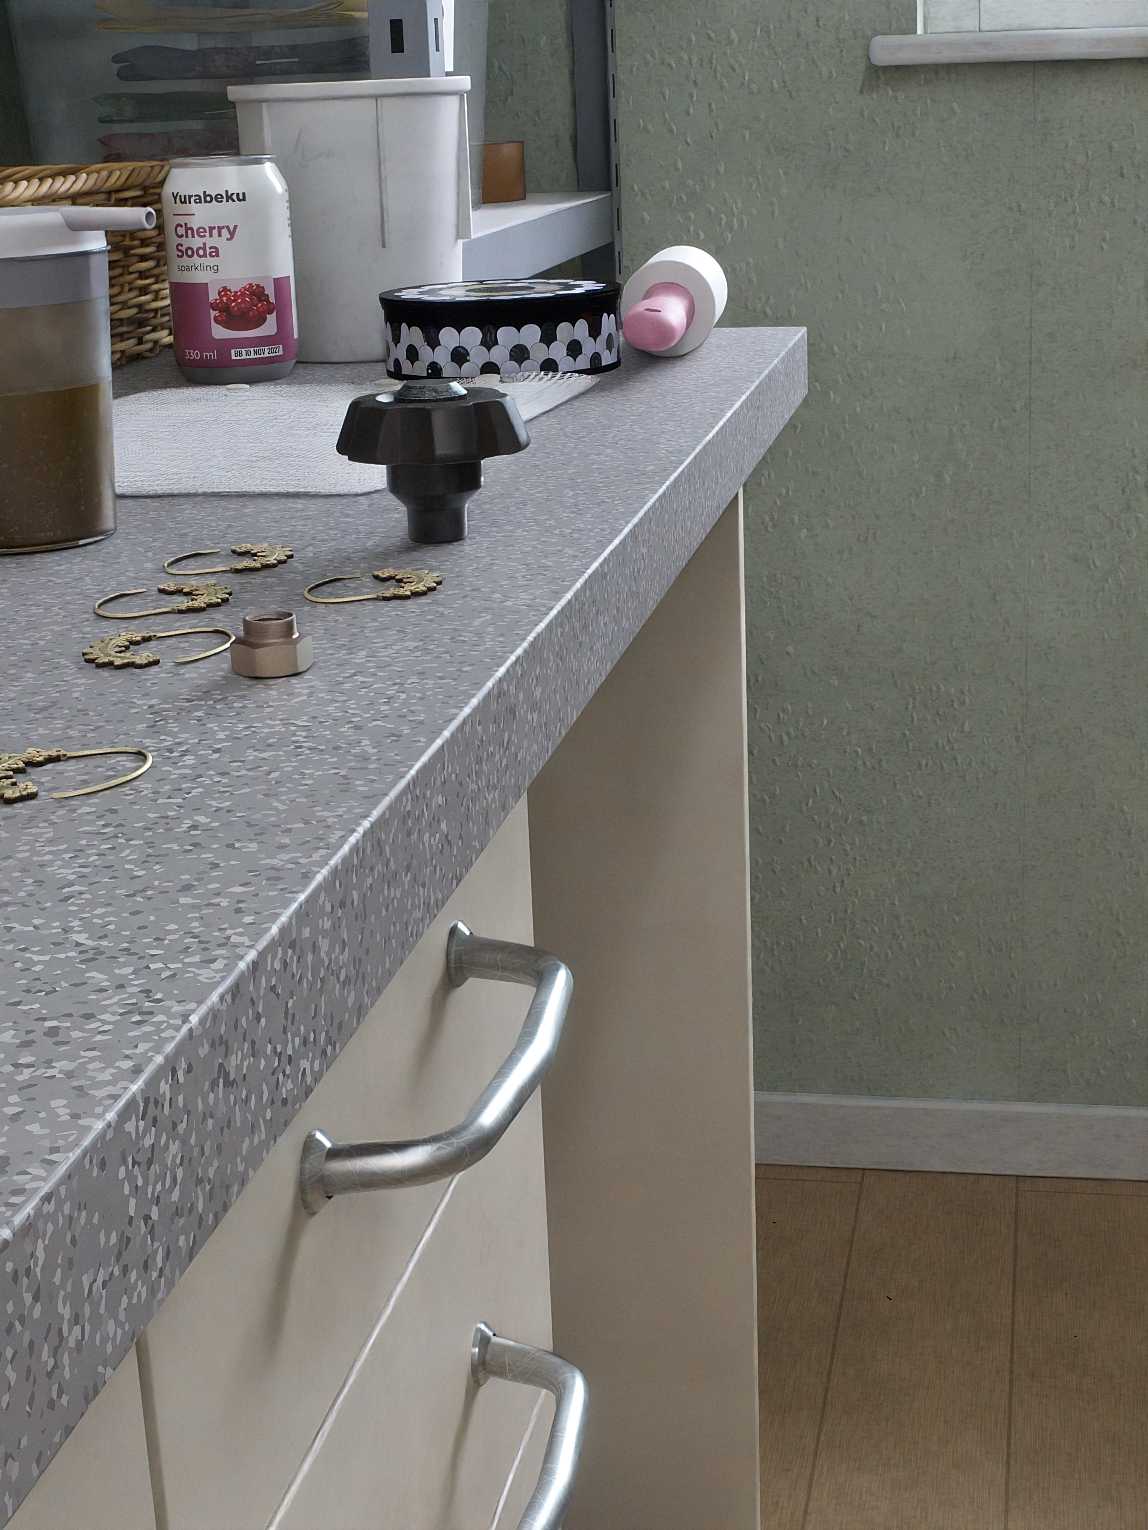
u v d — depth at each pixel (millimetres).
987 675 2169
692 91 2066
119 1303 361
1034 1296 2068
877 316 2093
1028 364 2080
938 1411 1898
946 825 2218
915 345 2094
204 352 1213
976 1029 2271
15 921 442
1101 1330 2008
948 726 2190
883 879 2245
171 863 472
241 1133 416
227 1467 532
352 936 482
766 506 2162
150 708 590
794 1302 2076
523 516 825
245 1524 544
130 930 435
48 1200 334
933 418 2110
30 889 459
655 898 1489
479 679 605
